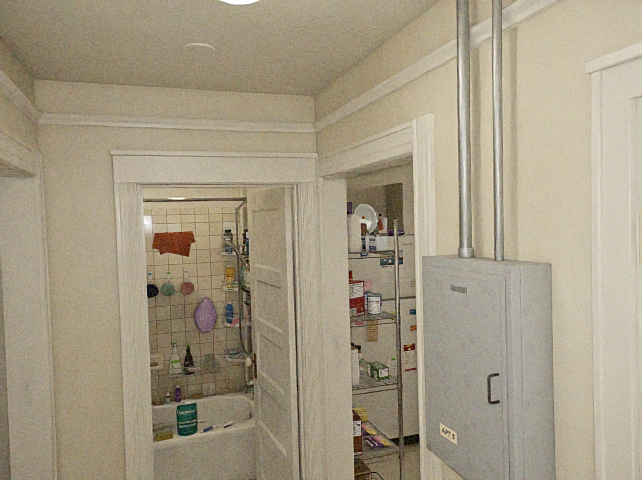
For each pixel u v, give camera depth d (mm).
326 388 2514
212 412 4181
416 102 1606
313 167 2513
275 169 2451
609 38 952
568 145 1048
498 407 1118
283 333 2724
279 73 2124
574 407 1063
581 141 1017
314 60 1966
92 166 2210
